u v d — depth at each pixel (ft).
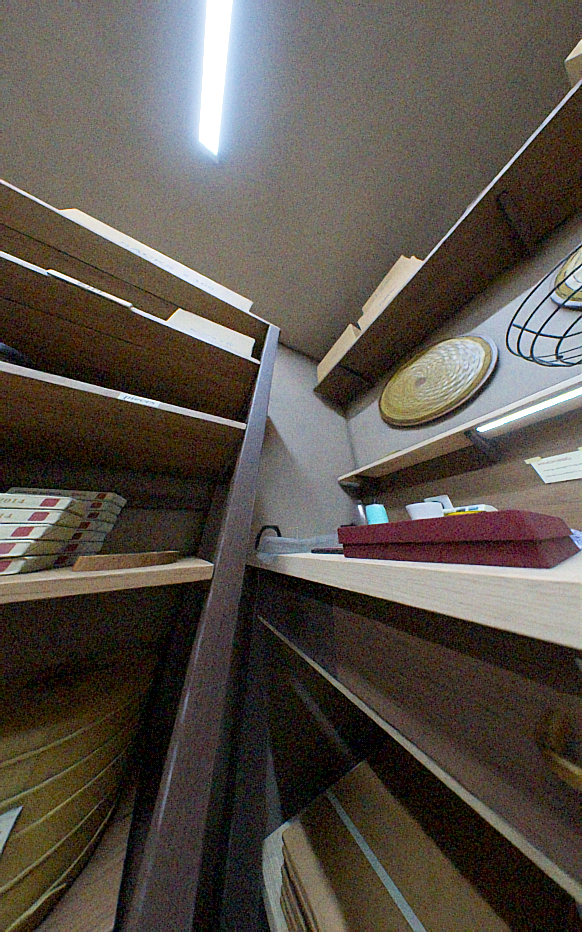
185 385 2.096
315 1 1.892
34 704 0.769
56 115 2.341
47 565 0.960
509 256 2.433
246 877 1.037
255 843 1.101
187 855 0.516
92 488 1.770
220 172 2.741
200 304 2.208
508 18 1.983
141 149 2.561
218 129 2.425
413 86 2.265
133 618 1.496
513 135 2.567
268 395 1.692
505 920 0.838
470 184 2.914
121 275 1.948
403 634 0.651
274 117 2.401
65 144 2.511
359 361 3.788
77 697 0.795
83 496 1.332
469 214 2.102
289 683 1.747
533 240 2.206
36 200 1.522
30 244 1.729
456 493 2.226
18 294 1.303
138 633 1.471
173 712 1.286
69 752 0.688
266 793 1.384
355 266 3.740
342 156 2.662
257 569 1.857
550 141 1.726
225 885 1.000
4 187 1.455
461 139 2.580
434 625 0.588
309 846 1.063
